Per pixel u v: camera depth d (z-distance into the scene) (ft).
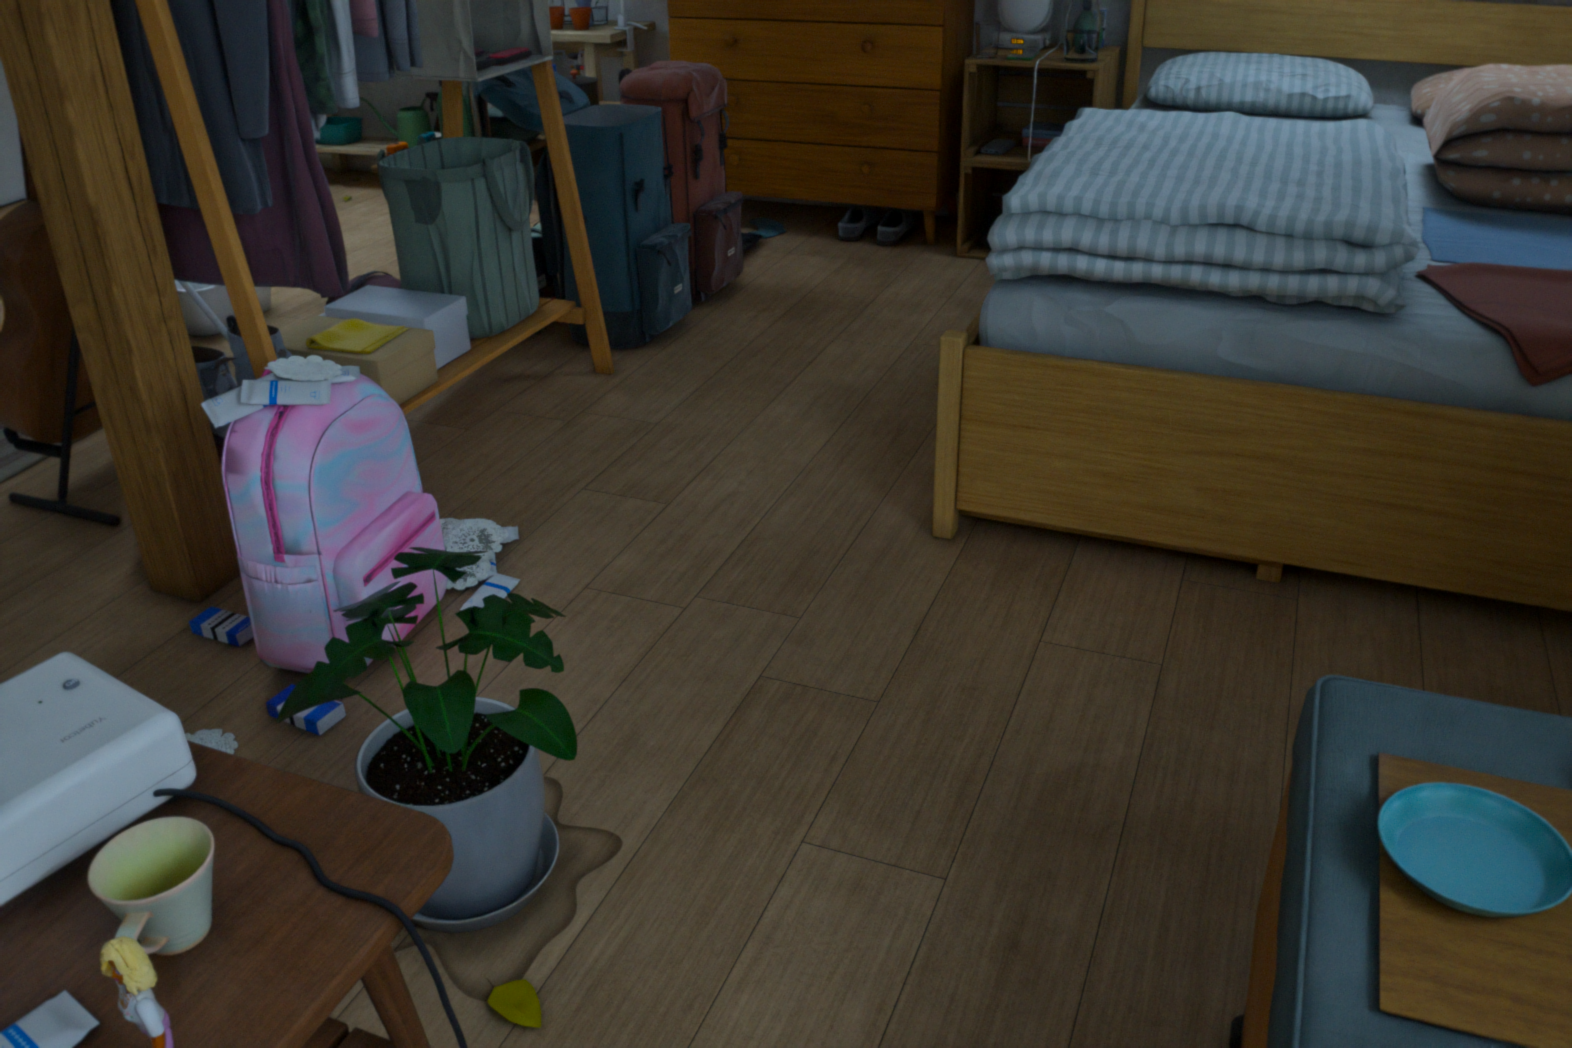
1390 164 7.407
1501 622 6.700
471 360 8.781
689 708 6.217
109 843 3.090
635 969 4.785
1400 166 7.630
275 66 6.494
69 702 3.531
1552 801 3.412
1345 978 2.942
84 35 5.829
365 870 3.355
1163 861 5.220
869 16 11.968
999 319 7.050
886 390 9.646
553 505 8.118
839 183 12.856
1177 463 6.882
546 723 4.463
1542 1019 2.778
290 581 6.077
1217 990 4.624
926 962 4.786
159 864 3.179
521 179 9.094
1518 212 8.082
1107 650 6.570
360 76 7.336
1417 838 3.285
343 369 6.237
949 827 5.436
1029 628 6.767
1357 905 3.144
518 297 9.332
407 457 6.733
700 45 12.733
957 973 4.735
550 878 5.216
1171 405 6.746
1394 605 6.875
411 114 15.023
